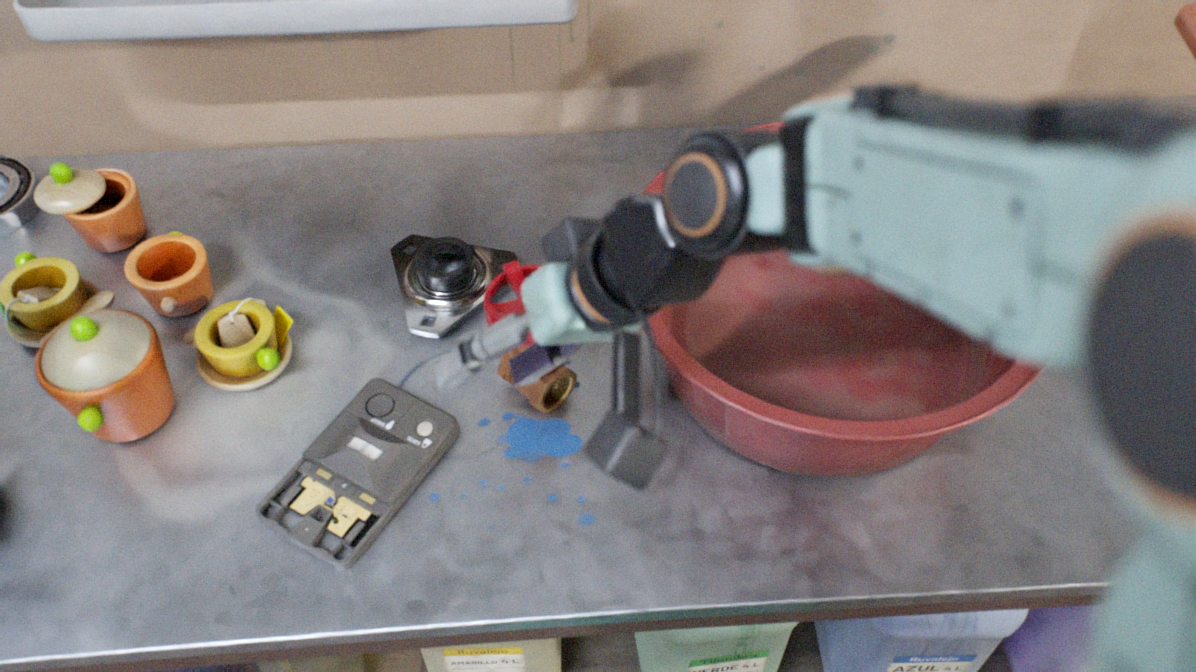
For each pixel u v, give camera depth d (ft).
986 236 0.714
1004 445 2.242
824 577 2.049
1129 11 2.797
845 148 0.992
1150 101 2.973
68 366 2.079
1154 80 2.990
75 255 2.634
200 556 2.095
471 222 2.700
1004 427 2.272
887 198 0.890
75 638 1.991
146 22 2.282
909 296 0.868
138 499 2.181
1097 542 2.094
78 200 2.509
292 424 2.296
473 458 2.233
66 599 2.042
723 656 2.685
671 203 1.259
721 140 1.219
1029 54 2.882
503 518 2.138
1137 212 0.478
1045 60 2.903
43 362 2.115
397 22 2.319
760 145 1.224
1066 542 2.095
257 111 2.851
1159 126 0.564
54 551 2.108
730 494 2.169
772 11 2.709
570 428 2.279
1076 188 0.603
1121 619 0.570
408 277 2.504
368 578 2.058
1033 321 0.663
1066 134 0.651
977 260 0.730
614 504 2.156
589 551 2.088
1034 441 2.248
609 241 1.408
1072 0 2.755
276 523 2.103
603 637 3.229
